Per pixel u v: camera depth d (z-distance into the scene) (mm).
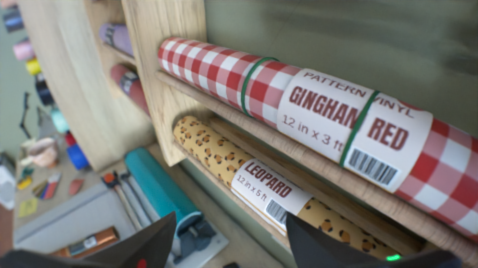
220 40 267
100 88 570
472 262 59
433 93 118
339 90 100
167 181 506
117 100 626
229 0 223
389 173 82
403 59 125
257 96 130
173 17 233
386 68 138
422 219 80
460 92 102
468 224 59
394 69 133
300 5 166
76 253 391
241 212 476
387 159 81
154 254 84
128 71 455
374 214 199
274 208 180
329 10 150
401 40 121
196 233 425
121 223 506
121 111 652
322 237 82
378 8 122
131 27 205
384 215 190
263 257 455
